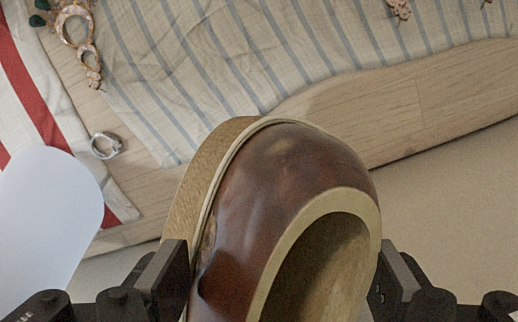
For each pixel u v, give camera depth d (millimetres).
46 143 263
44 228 208
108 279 295
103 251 321
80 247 242
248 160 126
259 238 105
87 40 221
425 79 242
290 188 106
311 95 249
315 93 248
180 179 281
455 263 186
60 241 217
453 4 212
